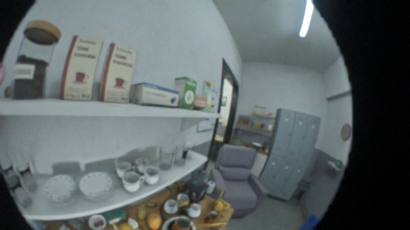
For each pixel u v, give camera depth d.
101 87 0.187
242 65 1.943
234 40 1.283
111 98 0.211
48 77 0.139
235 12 0.694
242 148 1.382
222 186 1.005
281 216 0.524
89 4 0.133
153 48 0.380
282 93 1.326
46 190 0.089
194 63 0.597
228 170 1.331
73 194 0.147
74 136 0.235
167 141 0.558
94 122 0.283
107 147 0.328
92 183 0.224
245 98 1.972
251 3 0.449
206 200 0.551
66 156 0.212
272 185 1.077
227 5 0.632
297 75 0.992
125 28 0.270
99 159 0.307
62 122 0.200
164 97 0.293
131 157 0.412
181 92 0.383
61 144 0.199
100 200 0.195
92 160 0.287
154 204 0.465
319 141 0.604
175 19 0.411
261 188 0.843
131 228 0.261
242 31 0.990
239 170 1.294
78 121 0.241
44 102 0.069
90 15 0.161
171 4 0.359
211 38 0.709
